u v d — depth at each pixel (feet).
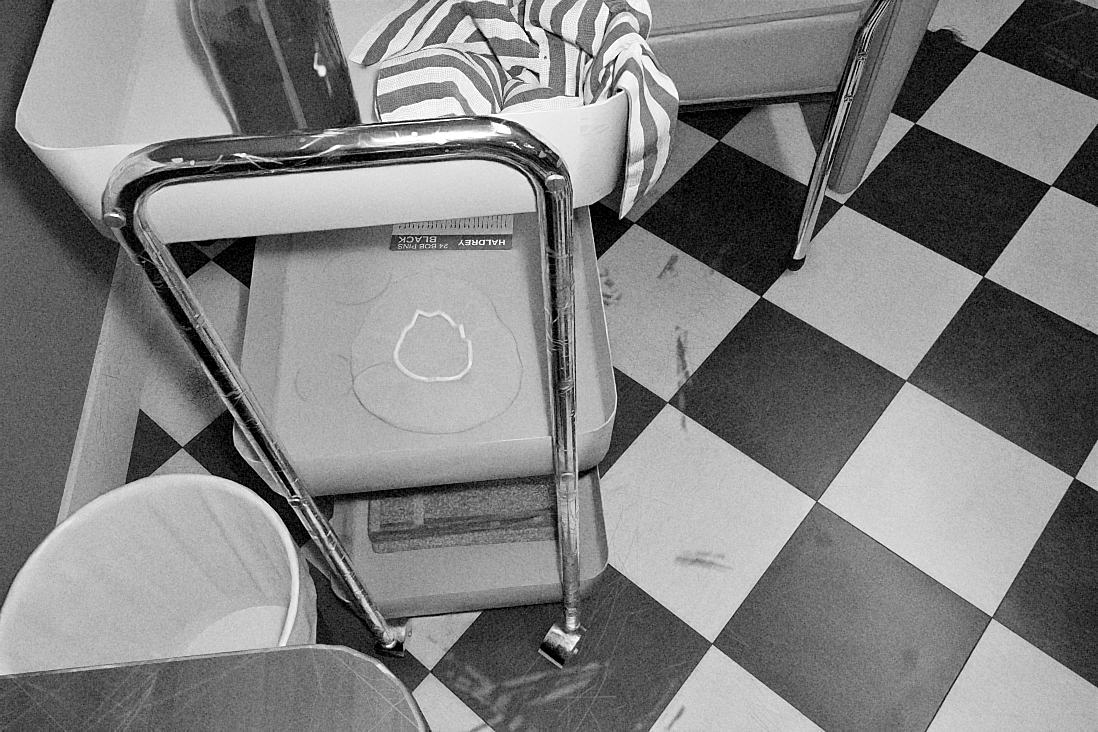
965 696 3.389
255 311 2.576
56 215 3.705
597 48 1.609
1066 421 4.007
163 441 4.091
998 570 3.648
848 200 4.761
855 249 4.578
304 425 2.594
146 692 1.072
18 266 3.395
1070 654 3.462
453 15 1.777
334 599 3.664
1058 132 4.983
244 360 2.444
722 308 4.402
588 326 2.754
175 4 1.979
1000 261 4.507
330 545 2.553
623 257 4.596
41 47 1.533
